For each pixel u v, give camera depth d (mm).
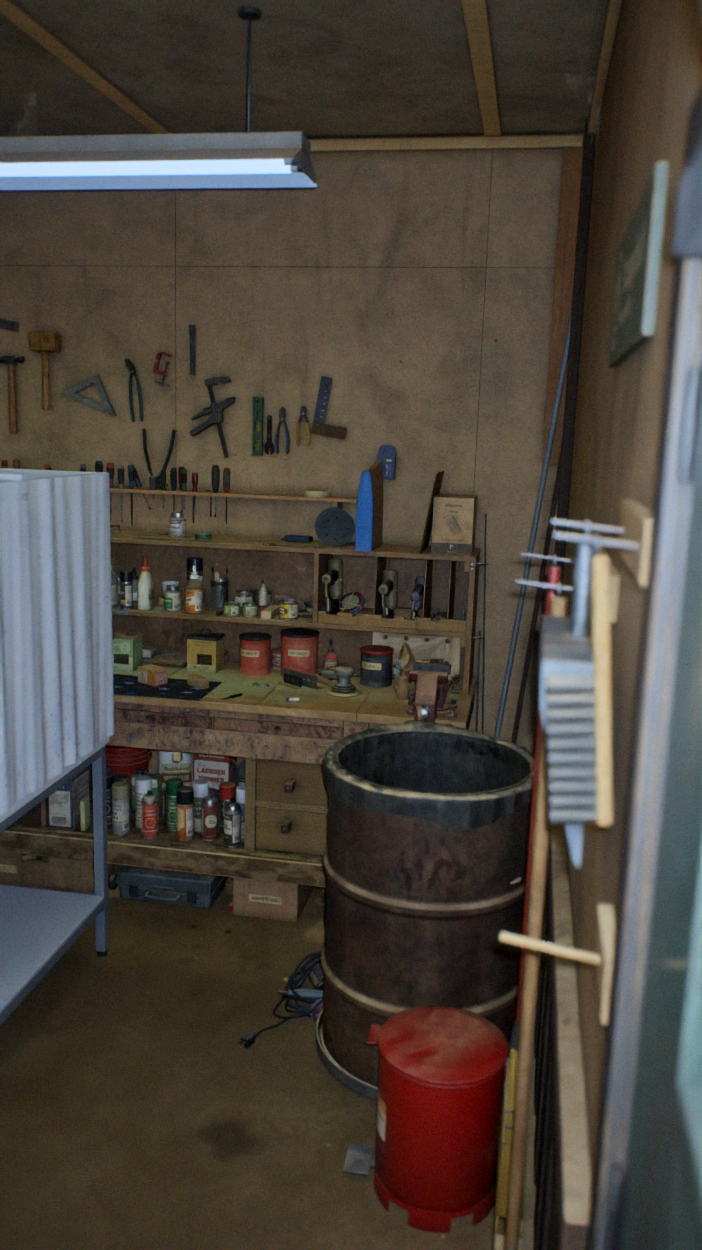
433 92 3239
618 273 1725
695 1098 712
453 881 2545
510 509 3931
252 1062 2963
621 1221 1025
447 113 3449
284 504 4089
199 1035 3085
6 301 4138
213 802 3822
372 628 3820
